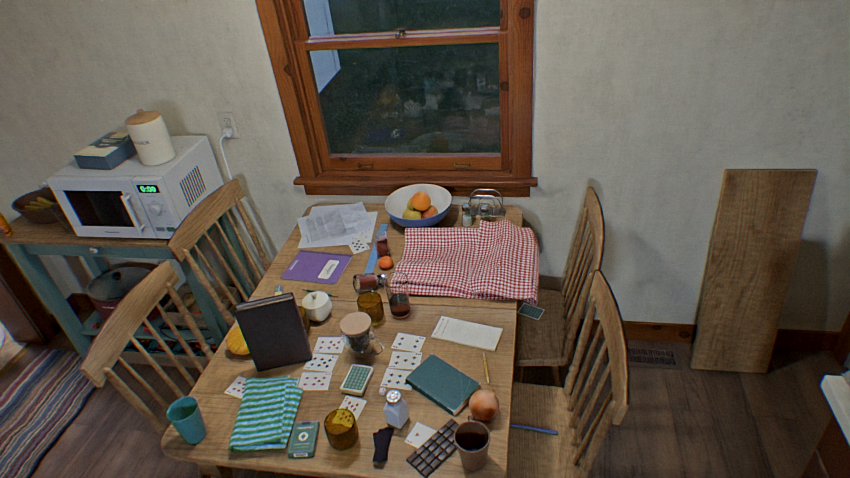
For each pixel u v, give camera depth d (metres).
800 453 2.061
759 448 2.093
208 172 2.306
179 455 1.427
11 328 2.926
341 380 1.578
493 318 1.723
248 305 1.531
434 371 1.546
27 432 2.476
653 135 2.013
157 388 2.626
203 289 2.339
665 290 2.406
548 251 2.393
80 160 2.113
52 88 2.346
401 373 1.578
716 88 1.880
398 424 1.417
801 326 2.392
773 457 2.059
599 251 1.689
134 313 1.731
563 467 1.625
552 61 1.922
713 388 2.329
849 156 1.935
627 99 1.954
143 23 2.103
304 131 2.237
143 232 2.169
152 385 2.644
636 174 2.114
